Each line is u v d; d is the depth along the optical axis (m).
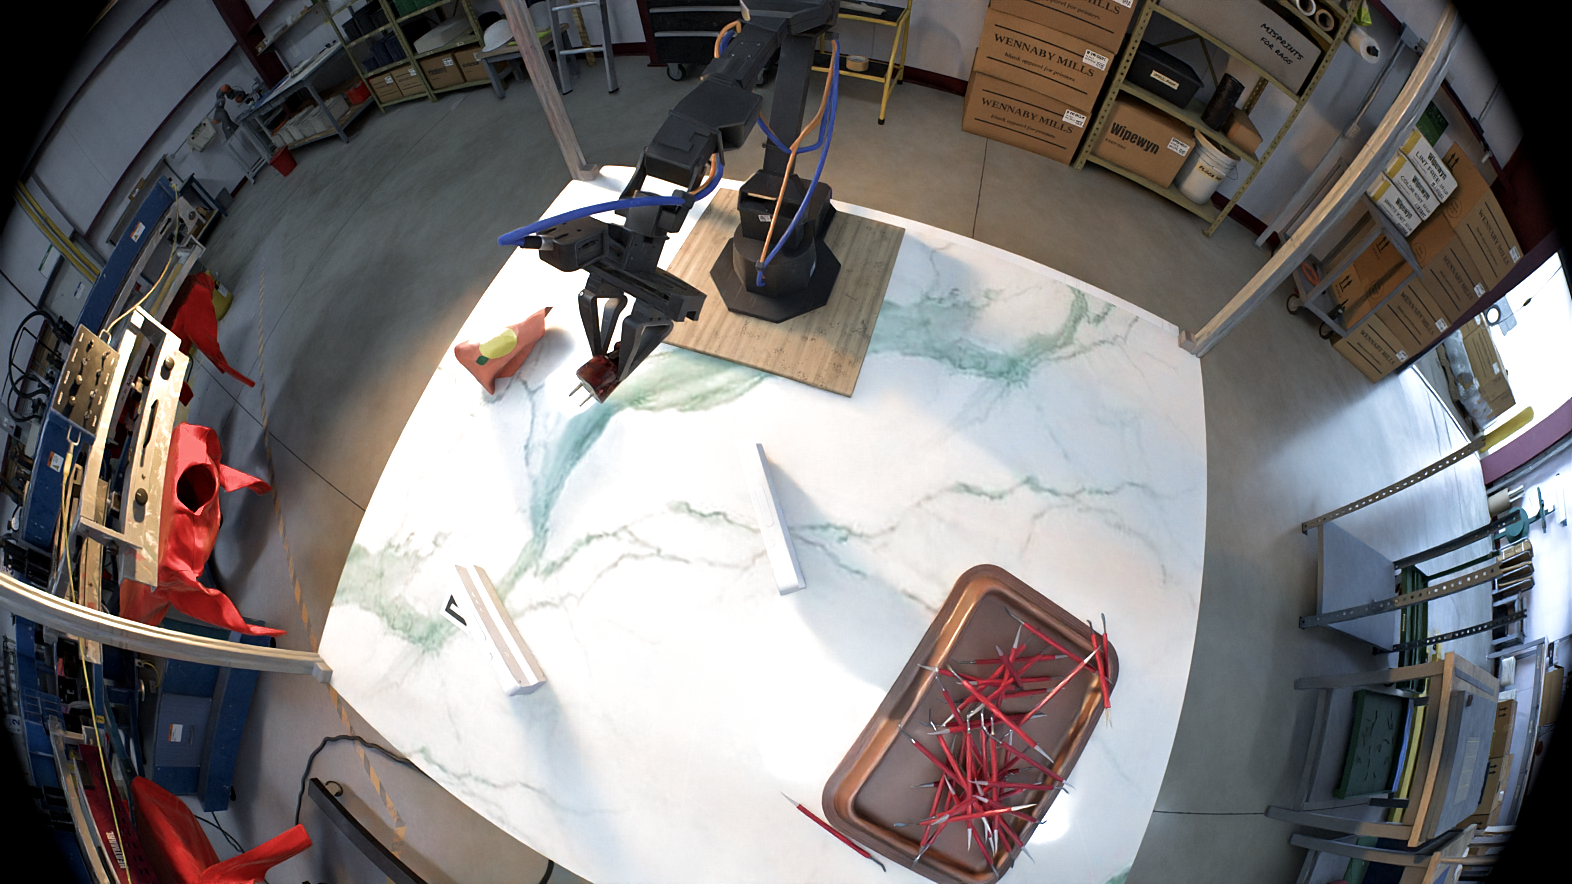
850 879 0.476
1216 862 0.891
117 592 0.485
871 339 0.729
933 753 0.523
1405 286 0.931
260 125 2.605
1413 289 0.891
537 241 0.298
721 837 0.502
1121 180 1.949
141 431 0.378
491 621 0.557
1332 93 0.820
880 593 0.602
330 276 1.966
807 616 0.596
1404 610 0.929
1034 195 1.868
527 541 0.639
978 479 0.648
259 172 3.134
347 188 2.332
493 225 1.925
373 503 0.667
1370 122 0.730
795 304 0.733
